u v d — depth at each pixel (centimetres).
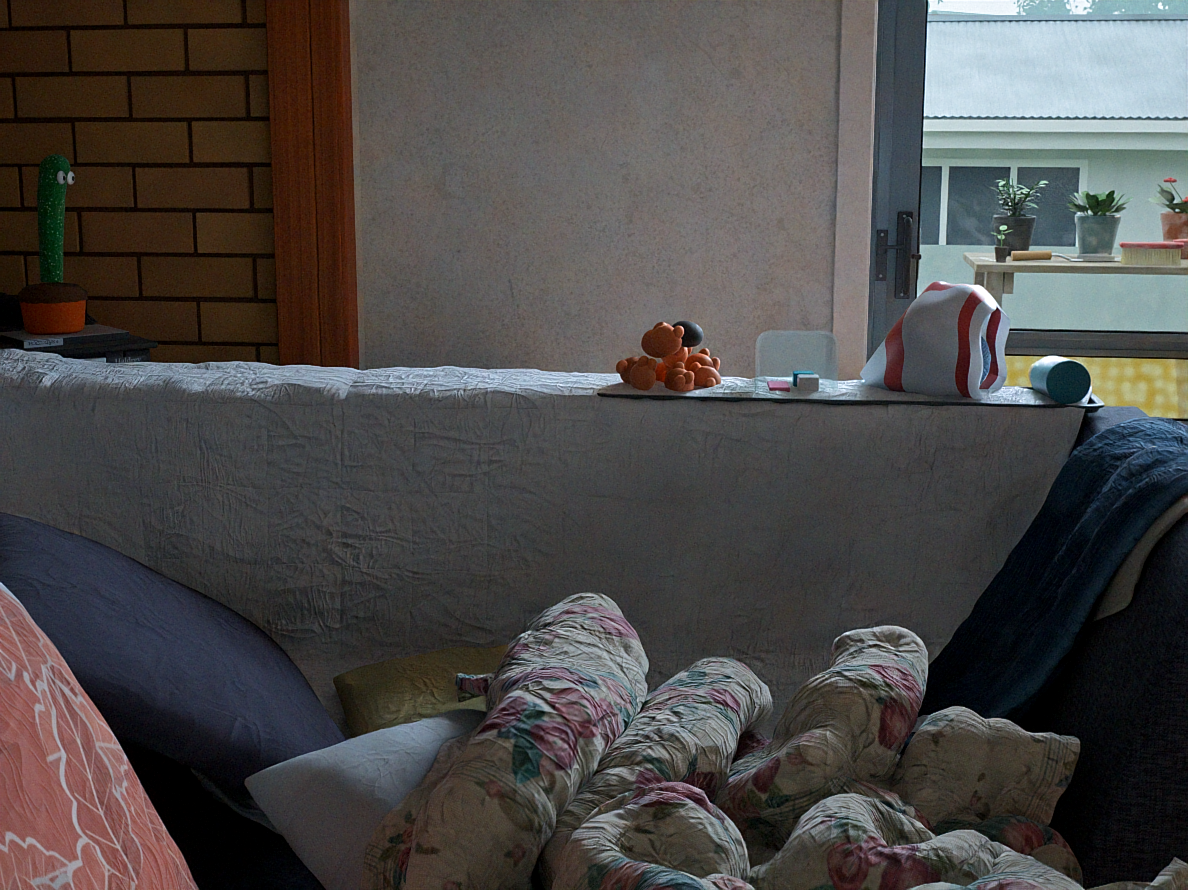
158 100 302.9
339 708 199.6
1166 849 142.9
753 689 153.4
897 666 149.6
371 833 137.8
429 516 212.0
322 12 290.0
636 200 304.1
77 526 219.0
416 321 314.9
